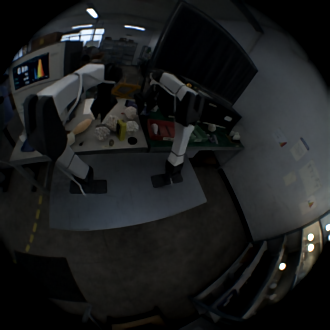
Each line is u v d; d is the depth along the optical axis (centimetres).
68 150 20.6
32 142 10.6
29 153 33.8
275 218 96.2
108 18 132.7
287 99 67.4
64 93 12.3
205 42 60.3
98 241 79.9
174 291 65.8
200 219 135.1
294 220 63.5
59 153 15.7
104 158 56.4
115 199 46.9
